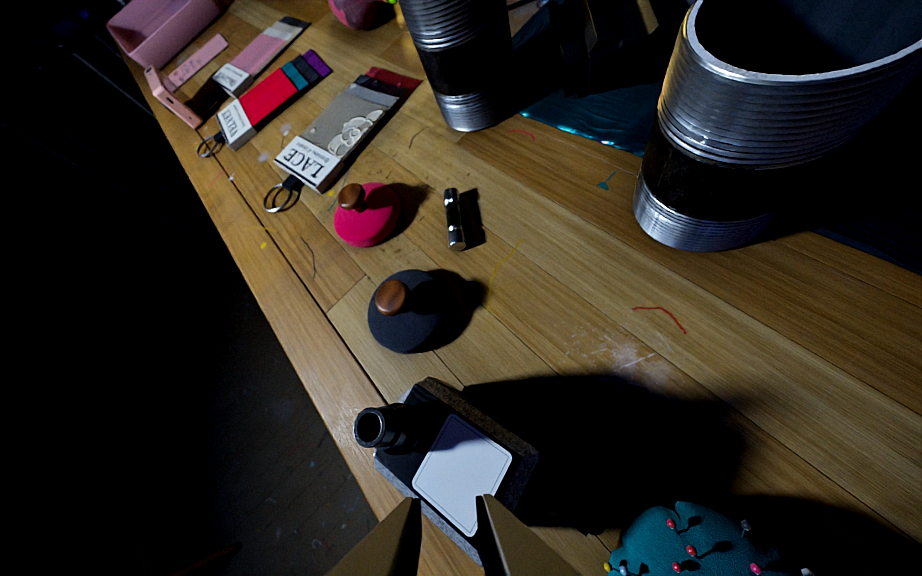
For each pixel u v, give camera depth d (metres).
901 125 0.189
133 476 1.144
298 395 1.325
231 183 0.401
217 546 1.187
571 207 0.238
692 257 0.198
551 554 0.055
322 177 0.329
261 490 1.216
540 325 0.212
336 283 0.283
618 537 0.160
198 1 0.622
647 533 0.130
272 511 1.171
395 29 0.417
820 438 0.151
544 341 0.207
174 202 2.258
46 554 1.219
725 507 0.152
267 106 0.427
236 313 1.628
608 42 0.235
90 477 1.504
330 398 0.241
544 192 0.250
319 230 0.316
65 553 1.259
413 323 0.223
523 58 0.316
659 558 0.123
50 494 0.986
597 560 0.159
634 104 0.254
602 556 0.159
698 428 0.166
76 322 1.554
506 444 0.130
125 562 0.987
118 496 1.093
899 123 0.189
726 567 0.115
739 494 0.152
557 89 0.286
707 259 0.195
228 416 1.397
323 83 0.423
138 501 1.377
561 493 0.174
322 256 0.301
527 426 0.192
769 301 0.177
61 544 1.269
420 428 0.133
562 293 0.216
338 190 0.330
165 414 1.519
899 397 0.147
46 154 3.213
